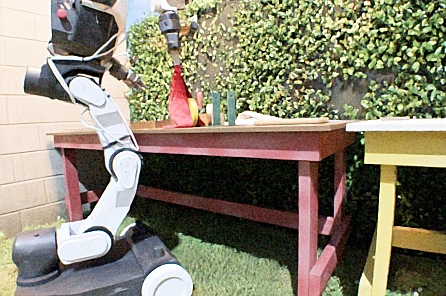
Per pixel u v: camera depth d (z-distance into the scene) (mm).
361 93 1354
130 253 1169
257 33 1639
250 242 1537
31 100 1742
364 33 1276
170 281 992
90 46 950
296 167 1612
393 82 1258
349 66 1373
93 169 2158
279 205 1708
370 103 1282
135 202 2338
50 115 1858
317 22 1442
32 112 1752
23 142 1708
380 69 1286
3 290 1052
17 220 1674
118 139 1070
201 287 1120
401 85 1215
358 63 1280
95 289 895
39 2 1728
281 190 1688
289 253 1394
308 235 822
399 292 1003
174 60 1092
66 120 1959
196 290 1075
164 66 2139
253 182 1790
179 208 2223
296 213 1385
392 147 628
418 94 1139
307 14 1456
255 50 1636
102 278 964
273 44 1578
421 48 1111
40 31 1757
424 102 1107
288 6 1527
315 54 1471
